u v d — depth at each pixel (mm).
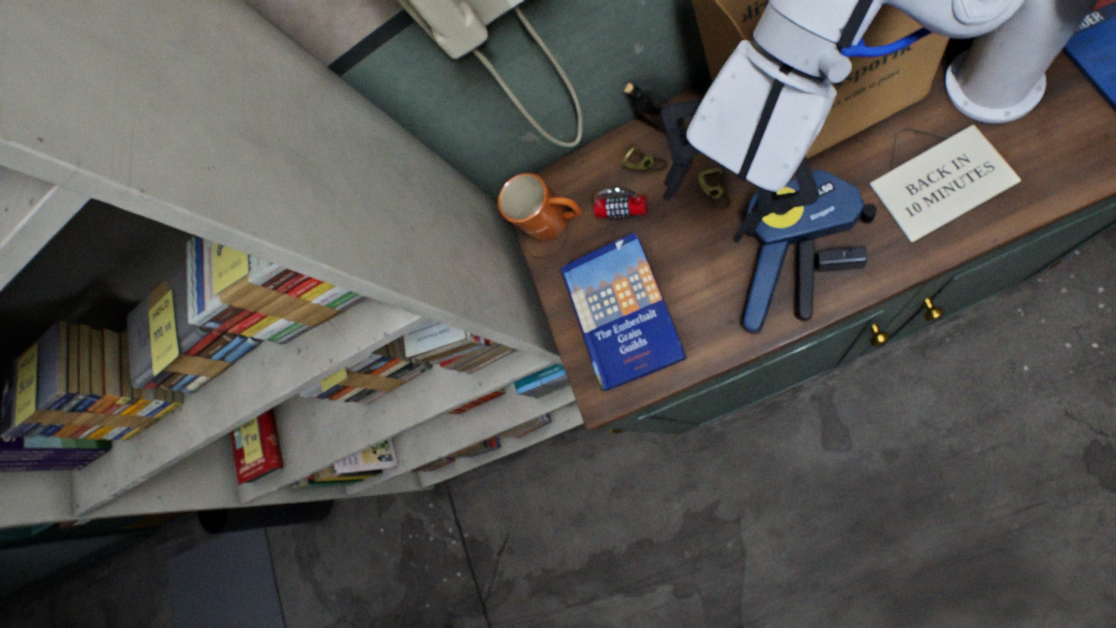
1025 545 1174
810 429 1442
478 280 714
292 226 408
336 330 629
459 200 779
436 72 641
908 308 826
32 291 678
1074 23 482
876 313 734
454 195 770
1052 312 1248
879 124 698
